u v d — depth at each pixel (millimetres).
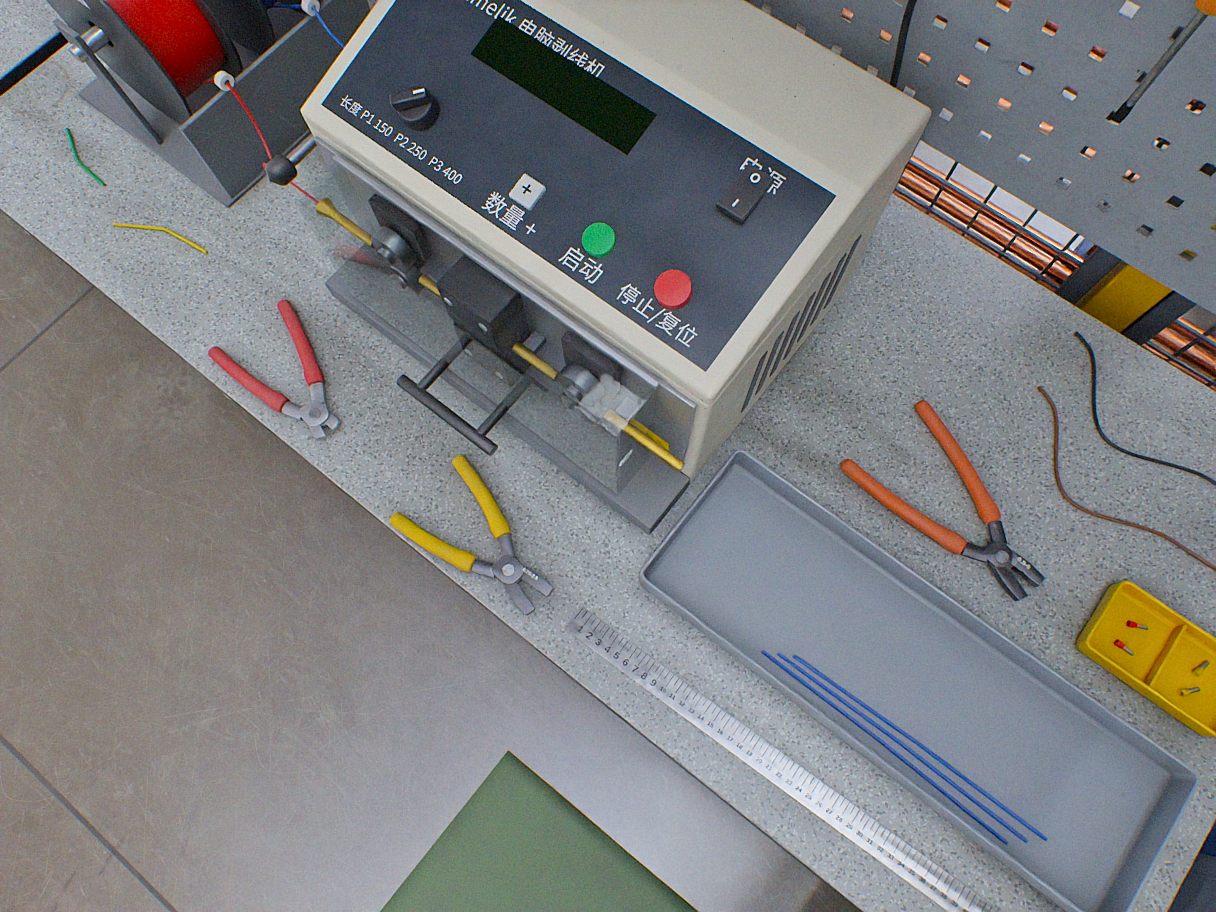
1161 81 578
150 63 758
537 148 605
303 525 1592
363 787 1445
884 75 724
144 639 1526
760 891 1391
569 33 610
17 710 1488
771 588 745
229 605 1545
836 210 564
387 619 1536
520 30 616
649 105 594
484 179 610
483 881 1394
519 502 775
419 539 751
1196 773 661
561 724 1477
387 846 1416
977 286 843
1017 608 742
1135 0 548
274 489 1615
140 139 899
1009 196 1814
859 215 600
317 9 814
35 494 1613
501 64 616
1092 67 601
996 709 712
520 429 755
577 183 598
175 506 1605
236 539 1584
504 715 1482
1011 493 775
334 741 1469
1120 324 906
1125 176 1132
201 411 1666
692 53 599
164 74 758
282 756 1462
